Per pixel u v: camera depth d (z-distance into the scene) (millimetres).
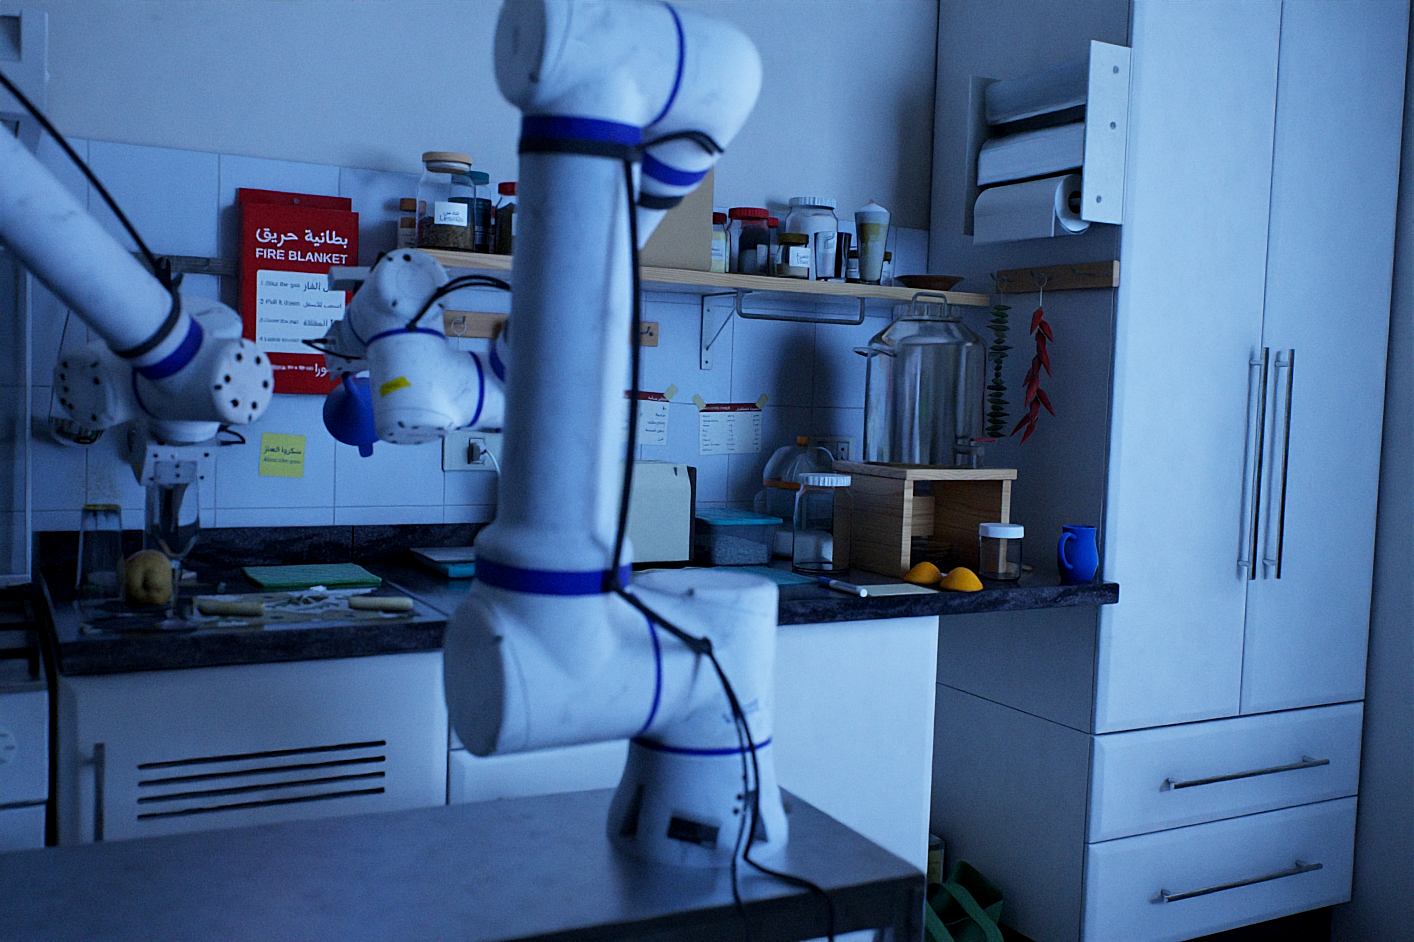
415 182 2398
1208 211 2548
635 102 1254
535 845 1415
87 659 1624
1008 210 2547
